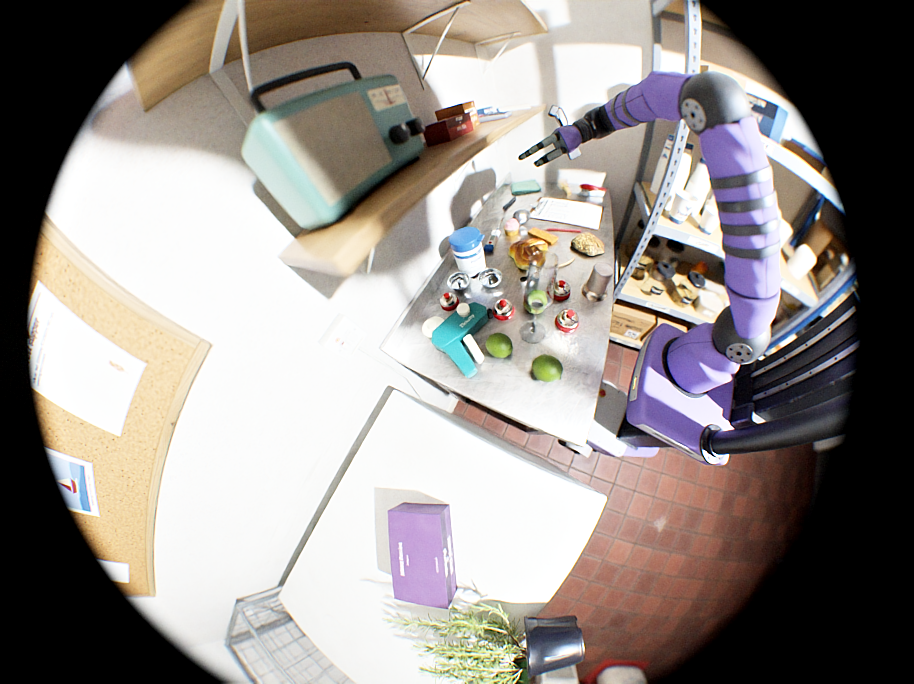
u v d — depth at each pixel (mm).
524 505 321
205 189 139
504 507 331
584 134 289
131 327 90
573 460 915
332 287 383
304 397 388
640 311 847
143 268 97
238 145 147
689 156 270
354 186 197
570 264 559
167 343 141
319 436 445
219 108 92
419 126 219
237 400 258
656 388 304
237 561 206
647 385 316
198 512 161
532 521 298
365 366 532
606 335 417
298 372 364
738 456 410
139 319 100
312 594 261
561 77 416
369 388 569
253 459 291
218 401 227
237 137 139
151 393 119
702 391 233
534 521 297
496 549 285
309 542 366
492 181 831
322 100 119
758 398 127
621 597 347
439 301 649
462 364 467
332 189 176
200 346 185
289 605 227
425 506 356
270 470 328
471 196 721
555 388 403
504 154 851
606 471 812
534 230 672
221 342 223
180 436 161
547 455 980
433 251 636
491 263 667
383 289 507
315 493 460
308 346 371
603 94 391
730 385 214
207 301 192
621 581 415
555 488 320
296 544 400
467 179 659
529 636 111
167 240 118
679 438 238
